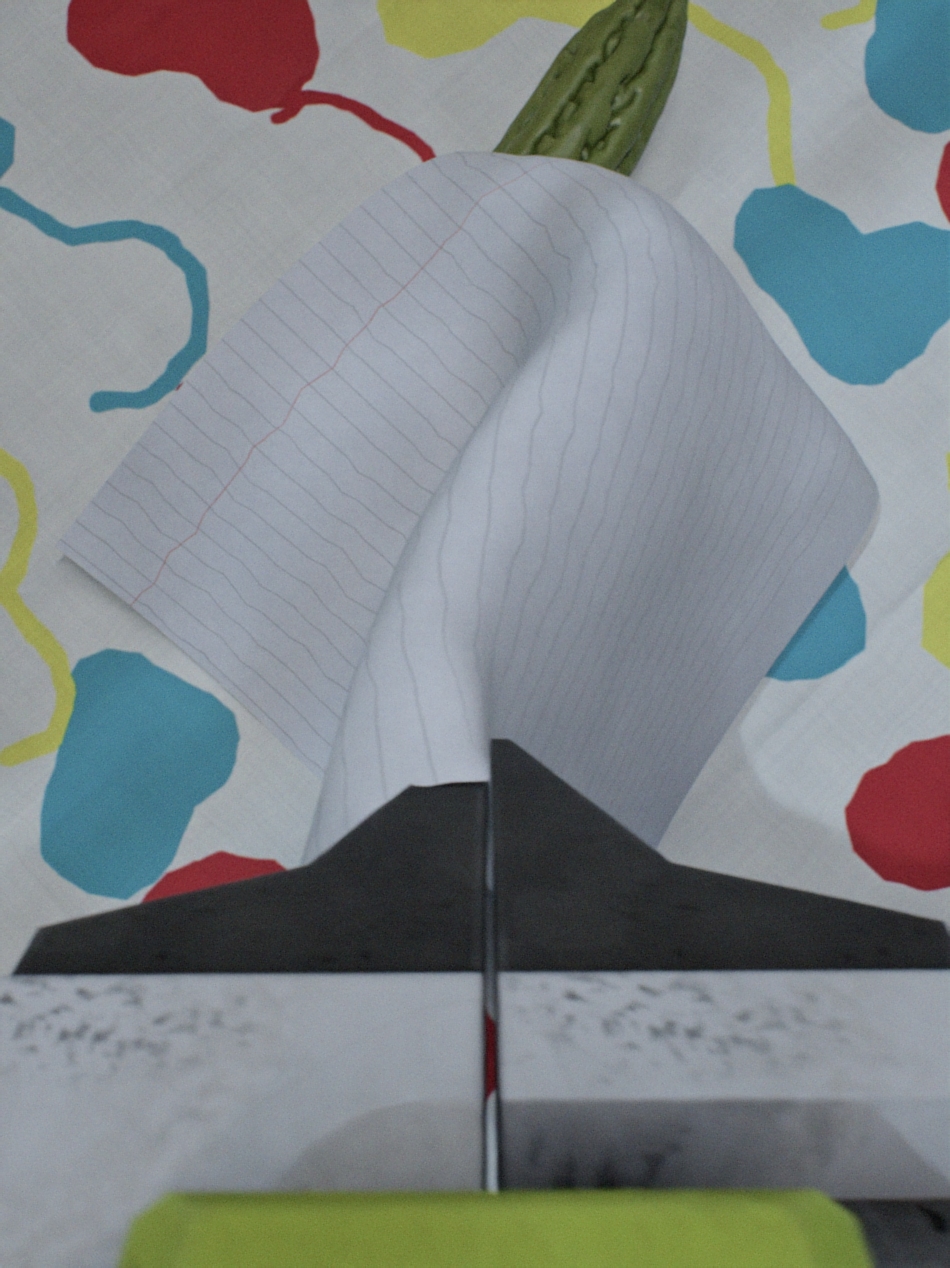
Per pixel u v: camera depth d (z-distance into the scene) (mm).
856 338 295
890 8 311
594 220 222
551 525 161
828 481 260
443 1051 69
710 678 249
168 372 284
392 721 128
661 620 212
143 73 298
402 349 252
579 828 105
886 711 279
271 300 251
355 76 300
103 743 268
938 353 295
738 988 74
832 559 271
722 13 309
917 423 292
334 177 295
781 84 306
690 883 91
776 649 270
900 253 299
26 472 279
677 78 305
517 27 305
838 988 74
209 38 300
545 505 161
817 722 277
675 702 235
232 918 85
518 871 94
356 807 123
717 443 217
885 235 300
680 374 198
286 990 74
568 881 92
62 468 279
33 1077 68
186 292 288
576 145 258
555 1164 68
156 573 265
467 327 250
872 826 274
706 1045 69
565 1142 67
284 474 253
